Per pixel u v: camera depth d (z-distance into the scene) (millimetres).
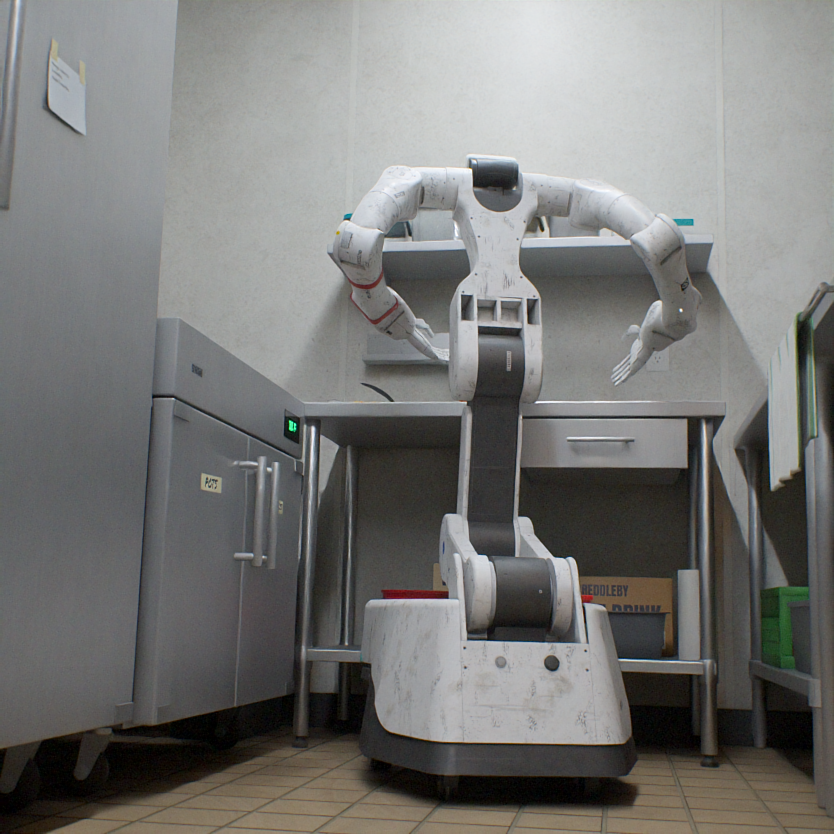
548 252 3455
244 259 3887
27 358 1679
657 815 2122
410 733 2241
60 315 1778
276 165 3925
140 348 2076
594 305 3664
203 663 2346
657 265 2620
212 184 3953
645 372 3602
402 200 2662
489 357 2633
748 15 3738
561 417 3033
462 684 2207
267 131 3952
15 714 1644
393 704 2333
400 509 3658
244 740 3153
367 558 3649
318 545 3682
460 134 3834
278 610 2864
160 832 1835
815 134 3637
